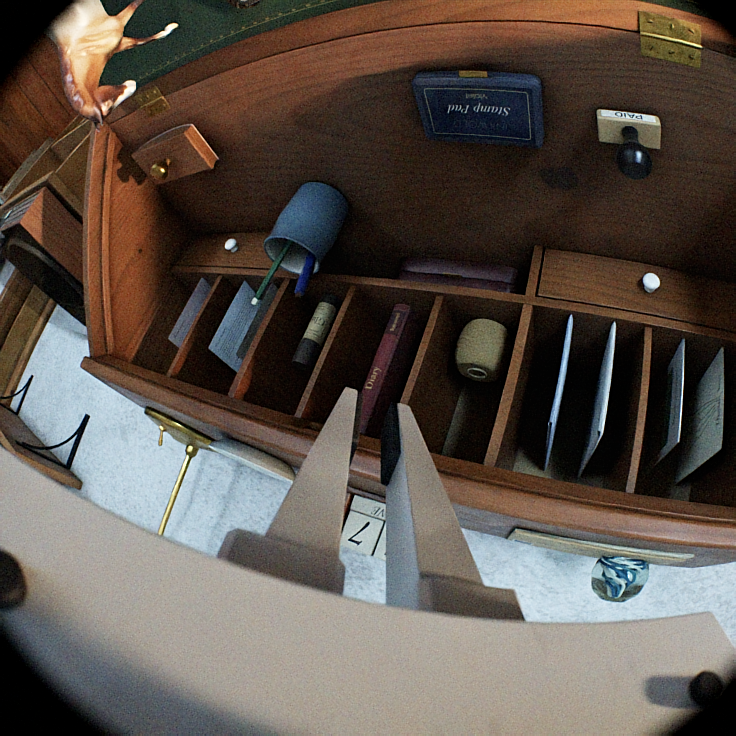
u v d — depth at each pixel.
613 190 0.328
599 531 0.249
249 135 0.414
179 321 0.574
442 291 0.439
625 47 0.201
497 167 0.361
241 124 0.400
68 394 0.907
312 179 0.457
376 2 0.238
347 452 0.095
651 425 0.436
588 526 0.253
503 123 0.297
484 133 0.313
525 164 0.346
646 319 0.356
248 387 0.479
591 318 0.384
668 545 0.232
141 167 0.462
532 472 0.490
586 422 0.497
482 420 0.541
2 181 2.218
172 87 0.360
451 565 0.067
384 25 0.258
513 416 0.396
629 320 0.362
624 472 0.328
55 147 0.939
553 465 0.486
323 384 0.454
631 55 0.205
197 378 0.558
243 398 0.473
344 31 0.271
